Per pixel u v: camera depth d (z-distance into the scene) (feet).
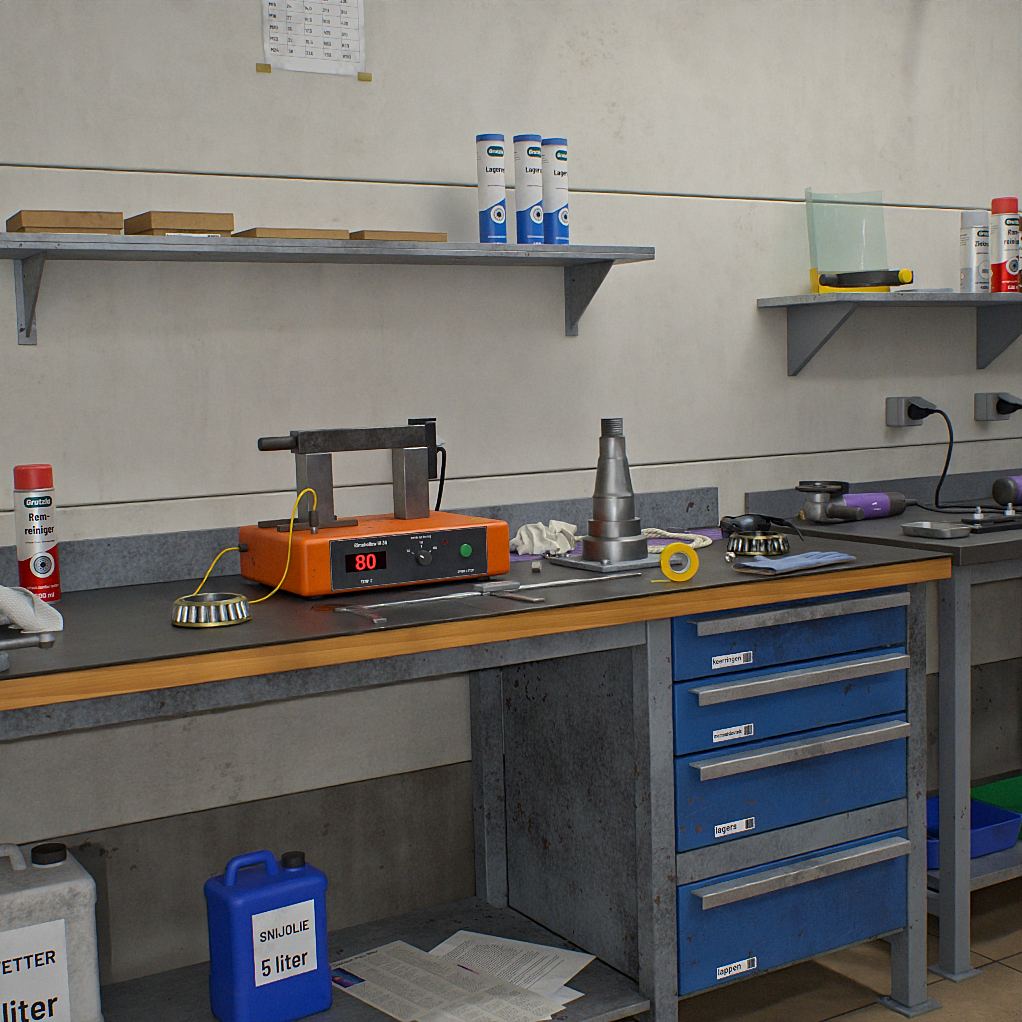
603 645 7.764
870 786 8.848
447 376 9.654
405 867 9.741
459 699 9.865
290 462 9.116
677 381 10.645
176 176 8.621
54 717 6.281
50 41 8.196
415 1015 8.008
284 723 9.211
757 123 10.874
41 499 7.848
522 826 9.565
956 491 12.144
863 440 11.649
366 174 9.255
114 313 8.484
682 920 8.151
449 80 9.517
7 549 8.188
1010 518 10.168
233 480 8.930
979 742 12.609
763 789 8.400
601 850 8.756
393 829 9.675
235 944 7.767
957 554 9.242
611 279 10.283
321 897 8.033
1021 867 10.152
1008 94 12.257
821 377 11.371
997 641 12.633
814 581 8.318
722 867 8.286
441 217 9.552
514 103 9.781
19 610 7.013
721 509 10.938
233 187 8.807
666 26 10.386
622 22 10.189
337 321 9.218
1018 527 10.047
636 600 7.671
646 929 8.113
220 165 8.756
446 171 9.549
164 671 6.366
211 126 8.711
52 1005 7.179
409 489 8.552
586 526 10.224
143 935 8.829
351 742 9.464
